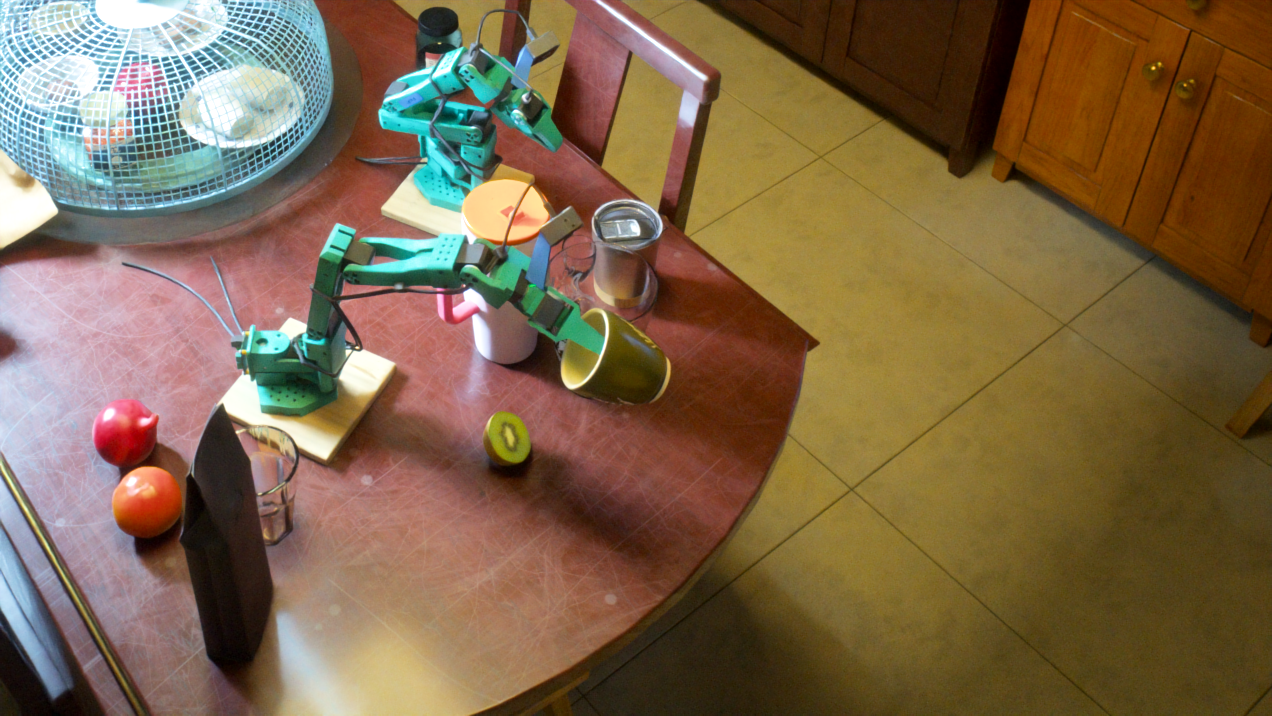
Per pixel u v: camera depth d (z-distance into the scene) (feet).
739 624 7.362
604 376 4.604
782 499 7.953
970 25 9.293
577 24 6.983
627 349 4.631
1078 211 9.693
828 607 7.421
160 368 5.688
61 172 6.145
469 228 5.251
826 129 10.467
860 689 7.062
